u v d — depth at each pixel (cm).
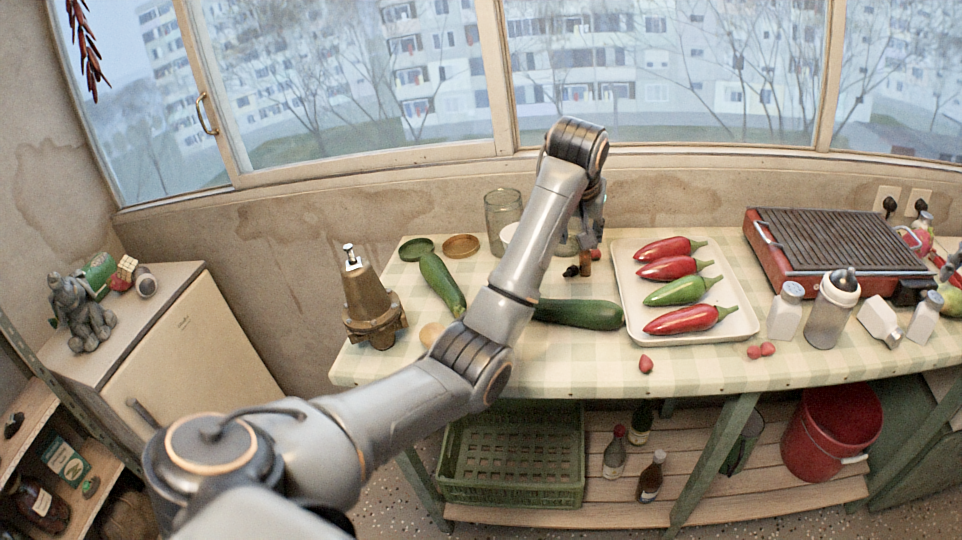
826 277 52.5
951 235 72.9
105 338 87.7
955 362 45.3
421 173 96.0
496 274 50.5
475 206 98.2
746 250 80.2
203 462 20.0
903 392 81.2
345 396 34.3
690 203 88.1
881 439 88.1
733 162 80.9
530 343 69.4
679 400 128.7
